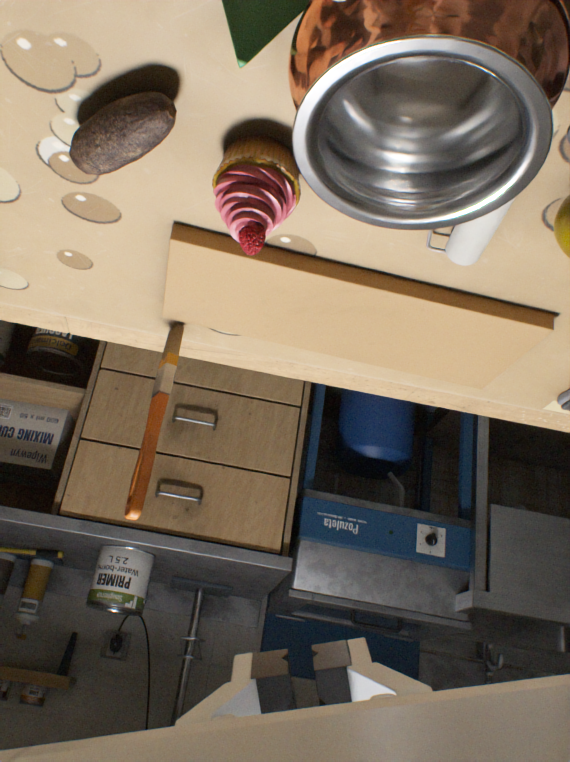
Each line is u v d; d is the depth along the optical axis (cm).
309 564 202.7
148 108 46.2
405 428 238.2
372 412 237.3
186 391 205.7
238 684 17.0
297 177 51.0
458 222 41.2
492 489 273.9
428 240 56.2
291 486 200.7
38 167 57.5
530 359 73.0
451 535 206.6
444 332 67.5
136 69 47.0
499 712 12.7
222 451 199.8
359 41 33.9
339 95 43.7
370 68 32.9
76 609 236.8
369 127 45.1
